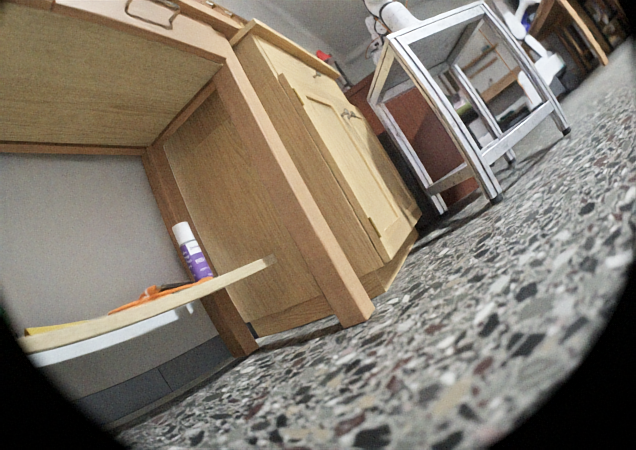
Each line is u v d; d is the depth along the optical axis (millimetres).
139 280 635
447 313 346
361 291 556
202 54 600
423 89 863
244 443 218
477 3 937
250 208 789
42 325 354
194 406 375
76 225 566
